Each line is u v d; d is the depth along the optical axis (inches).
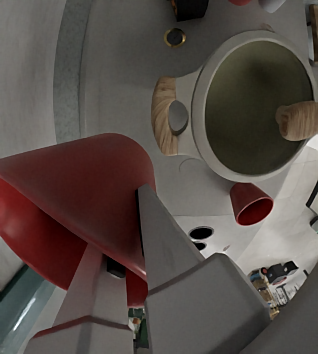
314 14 10.25
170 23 10.93
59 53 7.04
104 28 10.96
